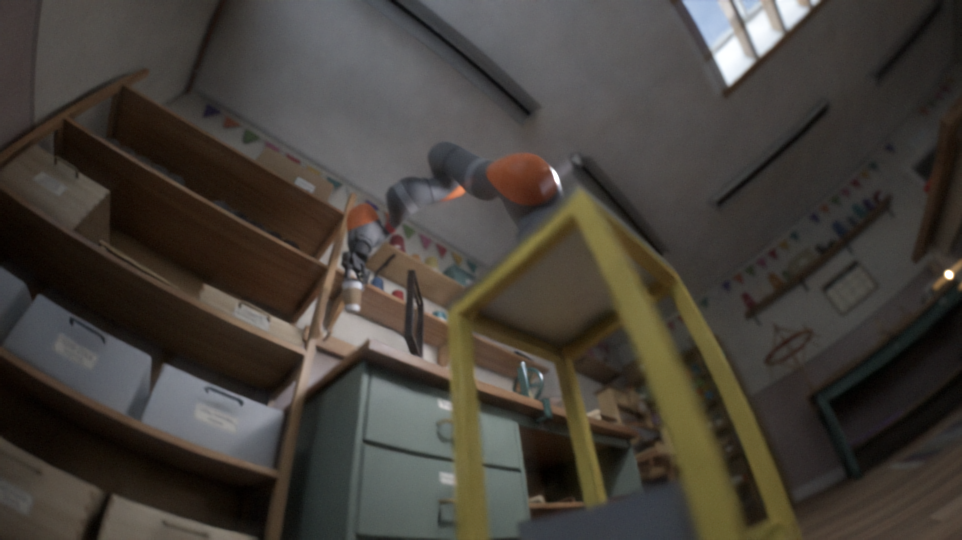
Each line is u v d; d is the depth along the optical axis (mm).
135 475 737
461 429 529
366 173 2475
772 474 336
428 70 1996
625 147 2333
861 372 1372
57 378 509
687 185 2538
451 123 2235
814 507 1104
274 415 859
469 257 3042
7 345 447
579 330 811
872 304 1810
